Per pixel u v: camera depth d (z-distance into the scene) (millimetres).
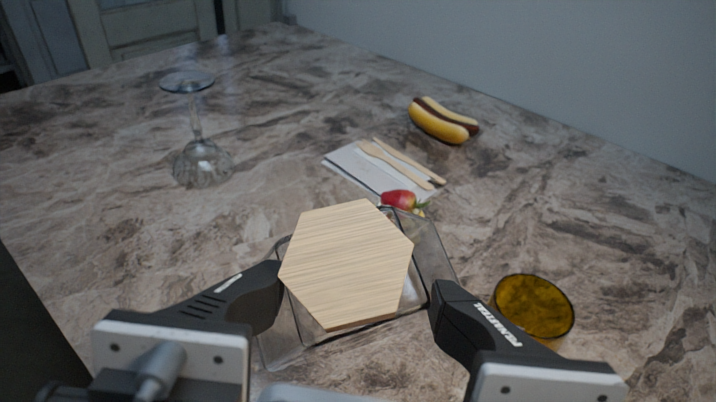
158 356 107
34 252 512
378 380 417
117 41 1337
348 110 846
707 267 568
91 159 667
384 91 925
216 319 138
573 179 711
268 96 872
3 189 598
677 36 672
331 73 981
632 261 568
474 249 567
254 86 904
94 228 550
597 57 766
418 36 994
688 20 653
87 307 458
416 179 662
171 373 105
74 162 658
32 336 1207
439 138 771
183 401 110
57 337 1211
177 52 1024
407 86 953
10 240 524
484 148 768
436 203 637
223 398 112
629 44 723
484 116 866
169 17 1423
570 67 805
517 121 859
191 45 1065
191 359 115
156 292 480
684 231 624
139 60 975
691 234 620
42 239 529
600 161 762
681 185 720
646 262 568
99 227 552
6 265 1398
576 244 587
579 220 628
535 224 614
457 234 587
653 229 623
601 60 764
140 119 770
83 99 816
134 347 114
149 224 563
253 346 436
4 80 2441
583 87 806
